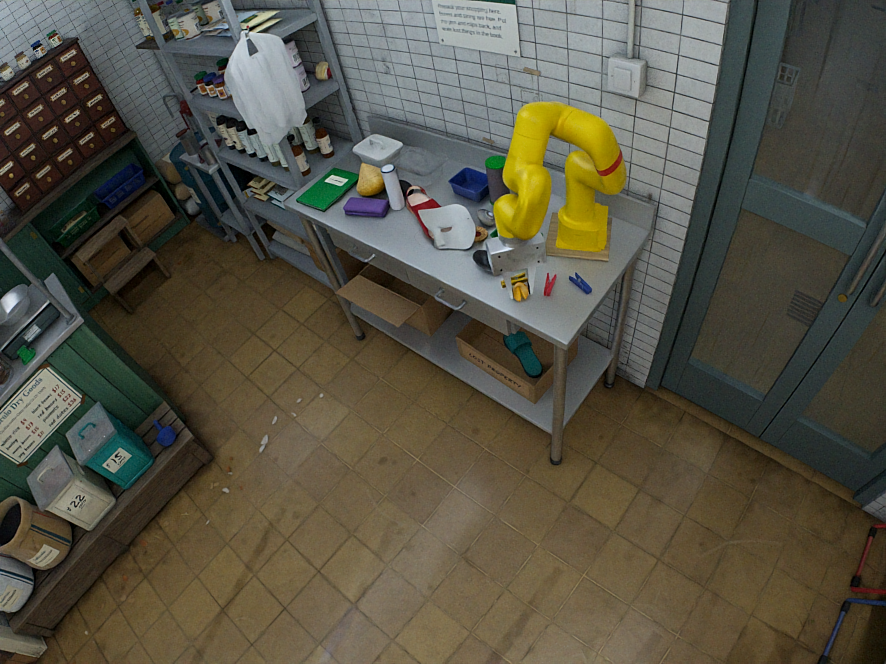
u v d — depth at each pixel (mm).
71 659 1675
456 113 1636
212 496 2087
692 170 1208
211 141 2284
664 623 1519
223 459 2193
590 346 1978
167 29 2267
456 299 1513
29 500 1764
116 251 3053
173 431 2007
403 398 2239
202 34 1786
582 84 1241
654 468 1860
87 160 2635
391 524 1906
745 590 1519
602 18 1057
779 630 1407
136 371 2105
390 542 1863
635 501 1799
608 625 1555
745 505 1698
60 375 1713
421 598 1718
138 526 1984
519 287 1332
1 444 1581
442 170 1753
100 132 2622
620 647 1502
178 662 1655
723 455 1832
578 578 1672
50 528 1669
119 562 1942
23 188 2380
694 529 1690
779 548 1574
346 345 2471
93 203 2837
